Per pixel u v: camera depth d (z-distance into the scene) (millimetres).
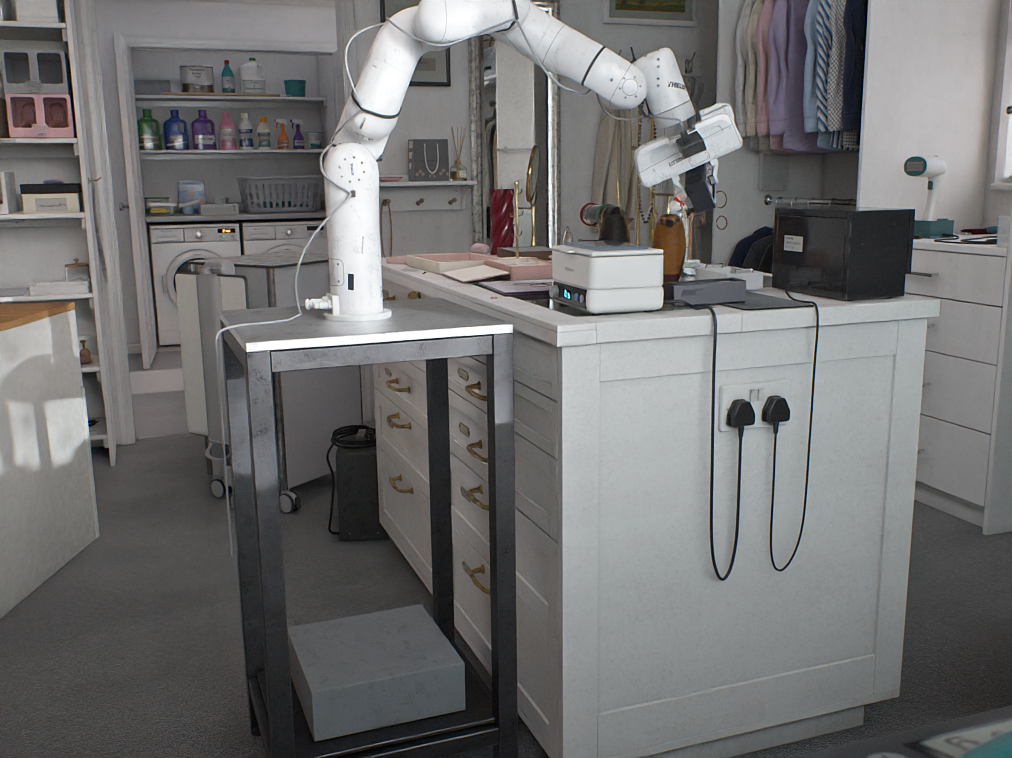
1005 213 3757
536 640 1919
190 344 3462
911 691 2264
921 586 2831
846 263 1870
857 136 3755
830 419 1898
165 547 3208
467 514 2281
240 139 7357
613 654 1827
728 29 4410
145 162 7296
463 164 4763
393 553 3131
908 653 2441
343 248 1774
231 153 7471
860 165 3625
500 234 3034
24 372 2830
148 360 6159
